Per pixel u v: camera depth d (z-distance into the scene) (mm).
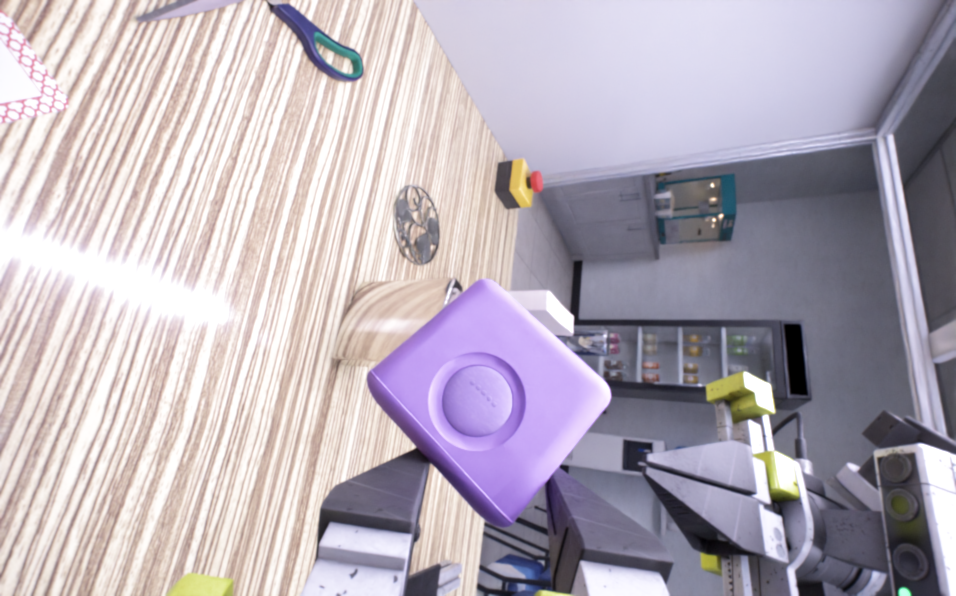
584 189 3480
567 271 4593
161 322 295
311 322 414
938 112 3017
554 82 680
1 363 226
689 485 216
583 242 4326
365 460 482
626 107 711
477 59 656
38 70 238
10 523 228
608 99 699
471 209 731
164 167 298
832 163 3622
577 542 122
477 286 179
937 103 2951
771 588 225
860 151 3454
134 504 280
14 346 230
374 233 500
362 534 114
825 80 616
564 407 161
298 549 398
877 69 590
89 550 258
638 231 3994
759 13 537
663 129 748
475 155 747
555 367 166
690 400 3745
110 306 269
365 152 487
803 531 223
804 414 3545
